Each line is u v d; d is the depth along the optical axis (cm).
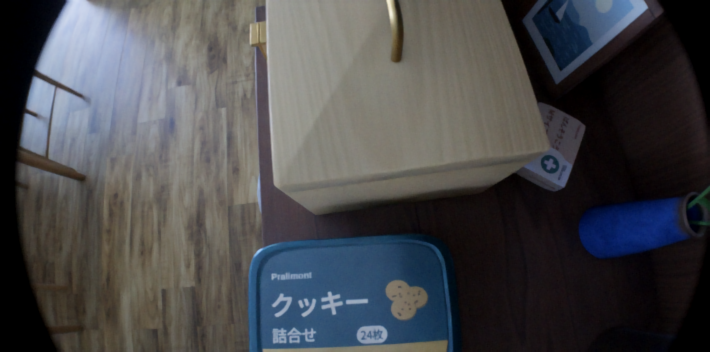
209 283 114.4
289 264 26.4
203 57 139.2
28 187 127.1
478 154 19.9
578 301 30.5
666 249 28.8
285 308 25.5
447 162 19.9
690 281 25.0
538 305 30.6
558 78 34.5
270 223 33.6
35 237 120.6
